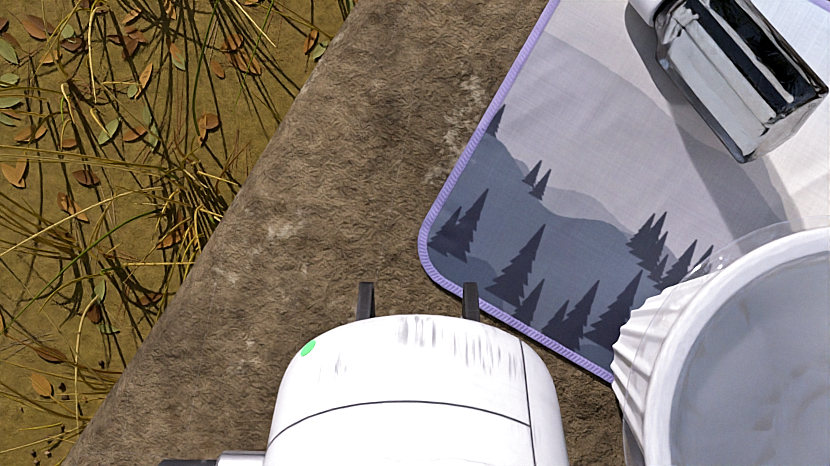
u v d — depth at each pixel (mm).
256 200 289
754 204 285
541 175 286
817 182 285
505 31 291
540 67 288
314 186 289
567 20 288
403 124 290
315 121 290
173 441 285
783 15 288
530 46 288
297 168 289
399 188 289
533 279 284
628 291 284
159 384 286
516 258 285
